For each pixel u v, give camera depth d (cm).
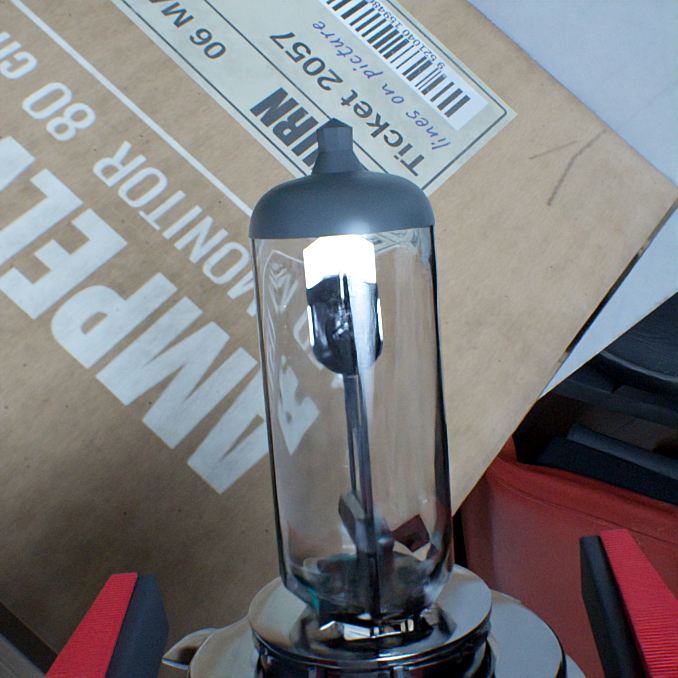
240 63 26.5
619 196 29.6
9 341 21.1
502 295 26.4
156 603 10.0
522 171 28.6
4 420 20.4
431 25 29.9
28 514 19.8
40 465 20.3
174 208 23.9
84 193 23.3
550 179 28.9
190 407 22.0
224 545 21.0
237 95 26.0
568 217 28.5
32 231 22.4
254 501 21.6
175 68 25.8
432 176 27.2
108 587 9.9
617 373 89.4
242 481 21.7
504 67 30.2
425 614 9.4
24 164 23.0
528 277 27.0
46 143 23.5
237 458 21.9
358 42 28.4
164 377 22.0
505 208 27.8
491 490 94.8
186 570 20.5
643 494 89.9
